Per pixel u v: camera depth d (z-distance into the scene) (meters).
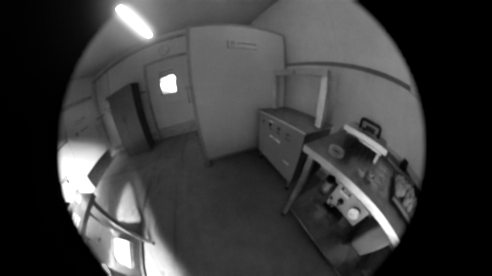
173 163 1.726
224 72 1.089
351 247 0.253
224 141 1.559
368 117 0.497
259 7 0.842
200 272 0.416
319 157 0.426
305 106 1.294
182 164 1.703
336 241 0.386
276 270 0.436
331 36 0.445
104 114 1.259
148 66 1.538
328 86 0.613
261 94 1.392
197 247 0.643
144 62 1.360
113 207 0.657
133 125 1.685
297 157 0.906
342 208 0.287
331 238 0.432
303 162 0.967
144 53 1.214
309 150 0.483
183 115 2.622
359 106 0.567
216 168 1.611
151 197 1.062
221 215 0.973
